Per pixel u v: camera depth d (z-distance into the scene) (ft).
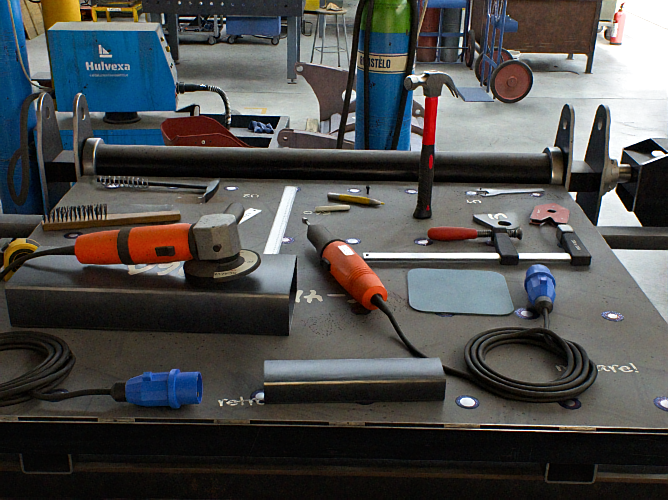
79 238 4.455
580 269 5.219
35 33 32.780
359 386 3.787
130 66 12.914
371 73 9.130
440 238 5.557
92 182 6.543
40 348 4.184
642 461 3.779
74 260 4.592
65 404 3.782
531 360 4.205
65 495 4.807
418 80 5.469
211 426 3.716
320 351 4.245
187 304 4.309
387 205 6.198
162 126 9.205
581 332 4.480
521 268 5.216
